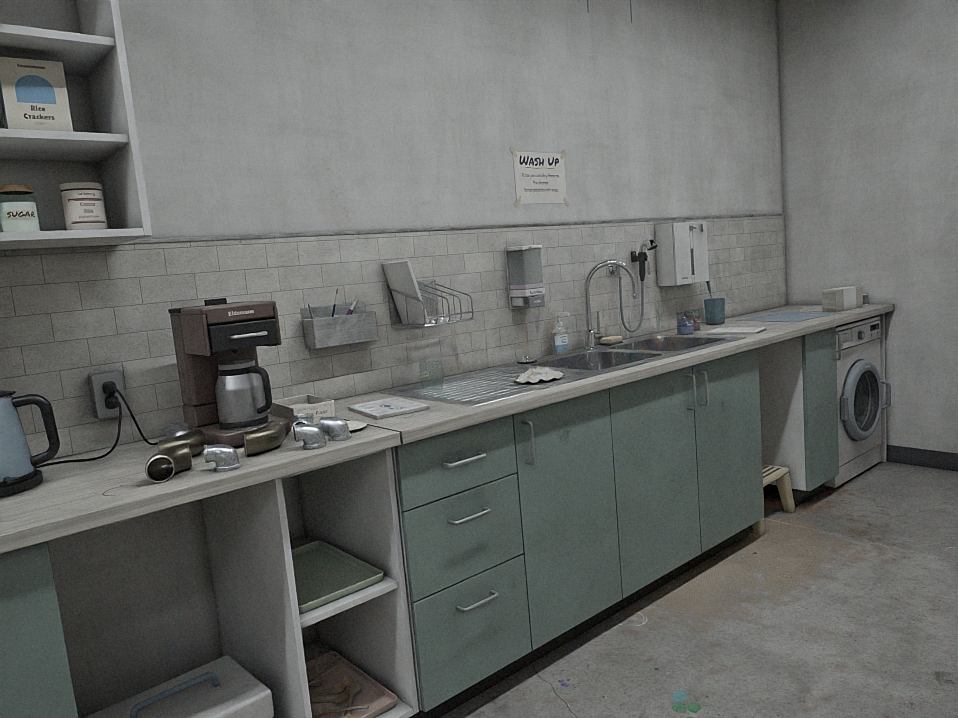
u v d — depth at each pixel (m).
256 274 2.231
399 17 2.540
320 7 2.342
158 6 2.021
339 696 2.068
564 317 3.146
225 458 1.616
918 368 3.945
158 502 1.484
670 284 3.516
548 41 3.022
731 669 2.253
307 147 2.333
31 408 1.856
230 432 1.837
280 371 2.296
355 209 2.457
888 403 3.940
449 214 2.721
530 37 2.954
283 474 1.662
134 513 1.455
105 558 1.992
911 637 2.344
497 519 2.147
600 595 2.476
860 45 3.924
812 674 2.192
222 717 1.724
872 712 1.995
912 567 2.825
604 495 2.468
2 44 1.614
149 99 2.016
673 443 2.720
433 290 2.672
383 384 2.551
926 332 3.888
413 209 2.613
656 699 2.135
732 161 3.988
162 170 2.047
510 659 2.207
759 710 2.045
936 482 3.736
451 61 2.696
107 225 1.953
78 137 1.644
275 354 2.283
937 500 3.490
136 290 2.008
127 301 1.994
